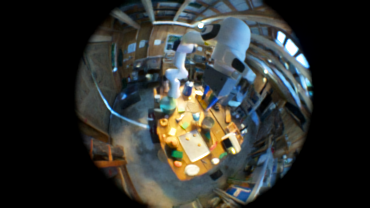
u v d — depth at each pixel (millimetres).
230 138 463
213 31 96
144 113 1236
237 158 780
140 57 1434
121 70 1090
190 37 255
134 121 967
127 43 554
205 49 2254
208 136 572
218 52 117
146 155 560
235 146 389
